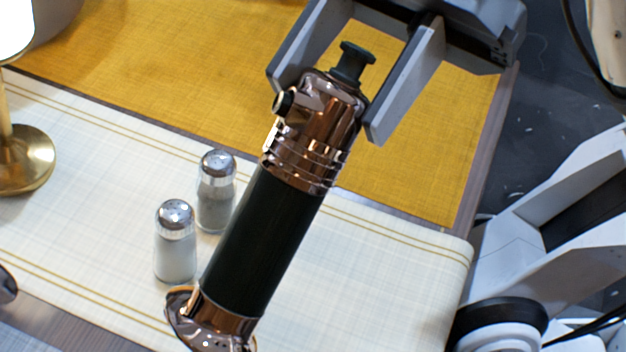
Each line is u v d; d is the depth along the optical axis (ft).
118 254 2.456
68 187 2.599
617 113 7.153
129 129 2.804
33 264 2.382
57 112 2.810
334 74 1.173
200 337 1.221
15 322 2.248
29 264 2.380
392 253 2.608
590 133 6.910
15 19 2.110
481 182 2.879
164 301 1.304
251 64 3.120
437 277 2.555
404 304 2.479
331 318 2.414
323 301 2.451
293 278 2.492
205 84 3.010
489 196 6.236
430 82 3.200
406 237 2.658
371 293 2.494
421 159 2.908
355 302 2.464
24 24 2.163
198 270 2.461
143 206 2.593
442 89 3.182
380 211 2.717
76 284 2.360
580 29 7.955
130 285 2.389
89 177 2.640
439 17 1.176
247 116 2.929
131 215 2.562
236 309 1.223
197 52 3.124
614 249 2.829
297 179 1.170
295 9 3.392
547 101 7.108
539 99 7.109
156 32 3.172
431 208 2.760
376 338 2.388
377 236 2.644
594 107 7.157
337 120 1.153
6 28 2.100
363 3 1.306
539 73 7.361
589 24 1.680
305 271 2.516
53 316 2.282
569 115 7.027
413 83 1.198
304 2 3.434
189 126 2.856
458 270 2.585
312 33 1.240
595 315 4.920
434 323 2.437
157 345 2.268
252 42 3.209
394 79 1.163
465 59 1.259
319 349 2.338
